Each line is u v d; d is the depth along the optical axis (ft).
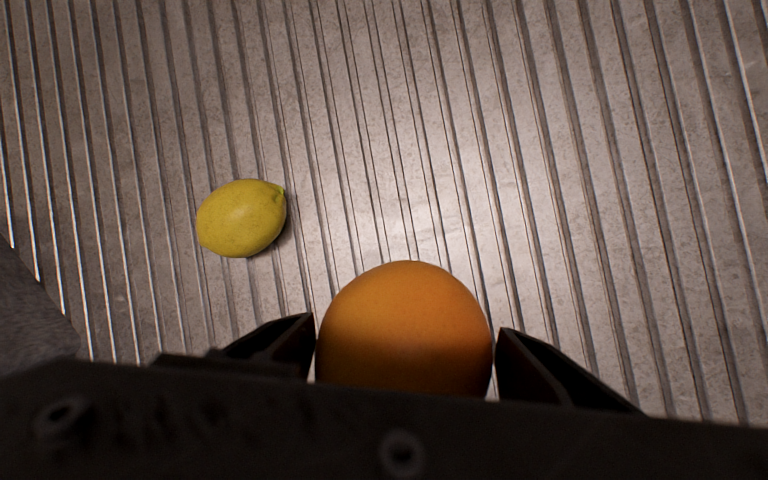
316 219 1.147
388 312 0.302
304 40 1.171
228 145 1.199
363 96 1.138
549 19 1.105
